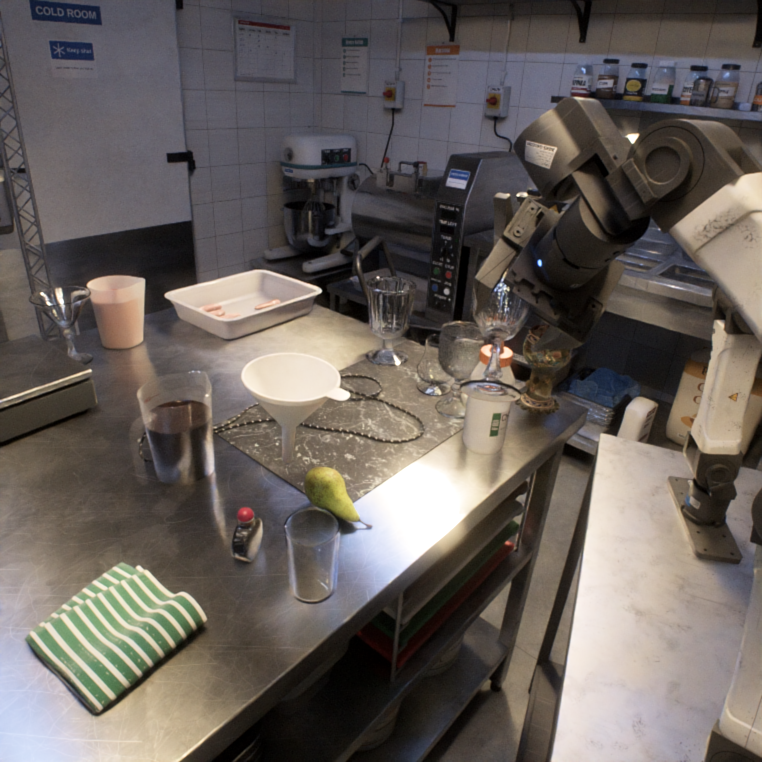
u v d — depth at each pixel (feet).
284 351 4.205
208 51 9.680
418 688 4.302
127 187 9.151
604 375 8.231
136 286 4.017
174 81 9.125
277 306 4.439
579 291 1.712
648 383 9.056
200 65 9.661
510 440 3.279
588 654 2.260
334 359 4.124
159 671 1.888
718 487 2.772
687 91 7.115
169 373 3.809
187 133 9.919
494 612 5.781
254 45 10.277
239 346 4.245
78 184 8.559
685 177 1.174
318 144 10.226
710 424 2.707
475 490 2.854
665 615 2.448
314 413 3.427
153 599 2.061
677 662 2.237
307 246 11.100
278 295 5.151
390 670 3.221
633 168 1.231
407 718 4.084
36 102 7.746
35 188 8.121
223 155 10.608
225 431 3.204
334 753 2.788
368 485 2.837
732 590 2.587
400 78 10.278
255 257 12.001
